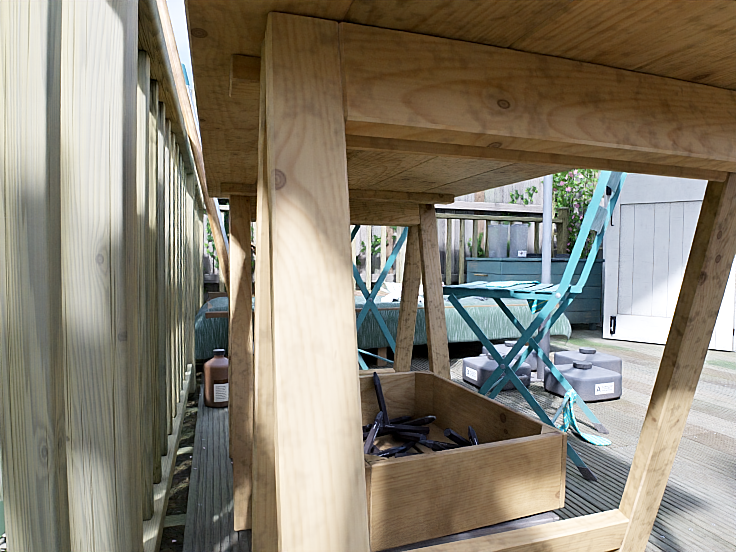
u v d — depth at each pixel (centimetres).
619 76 37.0
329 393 25.6
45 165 30.0
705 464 126.1
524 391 125.8
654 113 37.3
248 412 99.1
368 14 29.9
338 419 25.5
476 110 32.2
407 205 119.6
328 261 27.1
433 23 31.0
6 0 28.8
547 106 34.1
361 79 30.1
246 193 102.1
